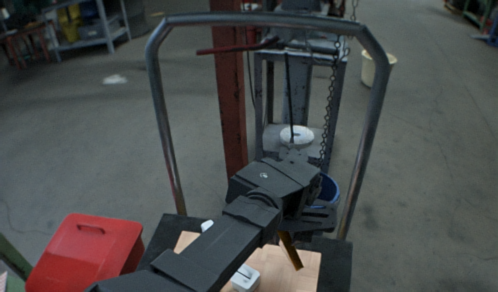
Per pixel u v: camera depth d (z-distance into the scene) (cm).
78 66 277.6
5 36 263.3
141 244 97.3
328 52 92.6
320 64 94.5
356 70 251.8
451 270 134.5
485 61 322.4
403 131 196.1
